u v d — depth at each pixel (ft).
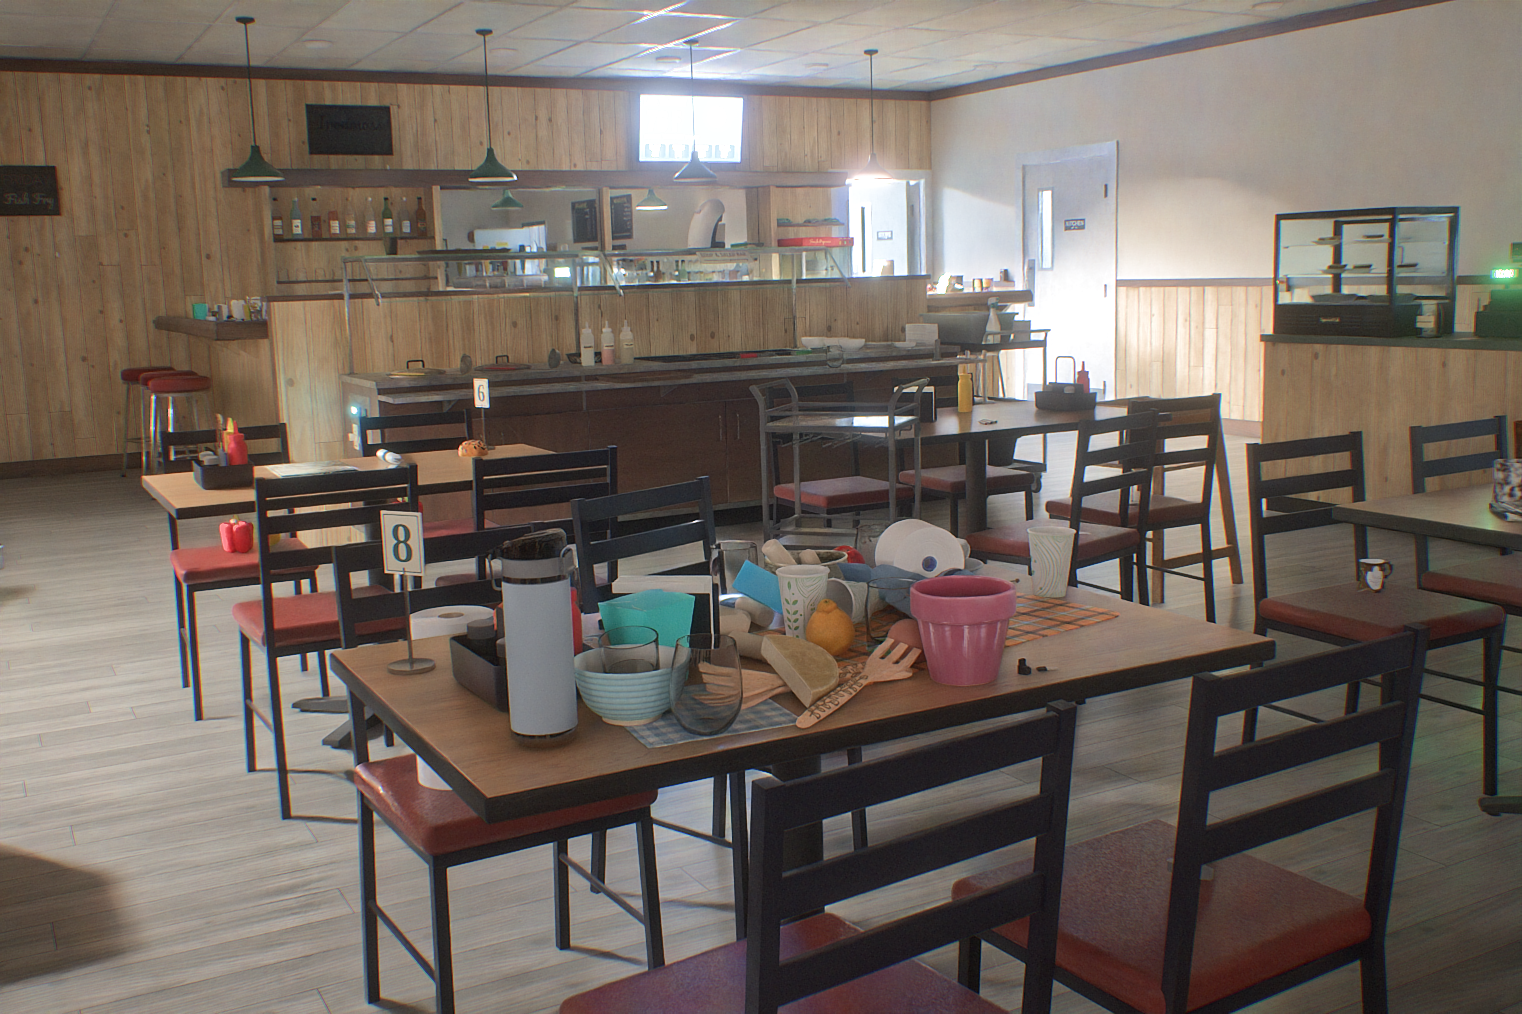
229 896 10.489
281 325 23.316
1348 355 23.282
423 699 6.493
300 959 9.478
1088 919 6.219
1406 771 6.085
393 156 37.710
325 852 11.252
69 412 34.832
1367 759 12.633
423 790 8.032
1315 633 11.535
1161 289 37.526
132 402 35.470
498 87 38.790
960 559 8.095
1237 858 6.803
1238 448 33.352
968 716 6.241
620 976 9.128
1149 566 17.601
